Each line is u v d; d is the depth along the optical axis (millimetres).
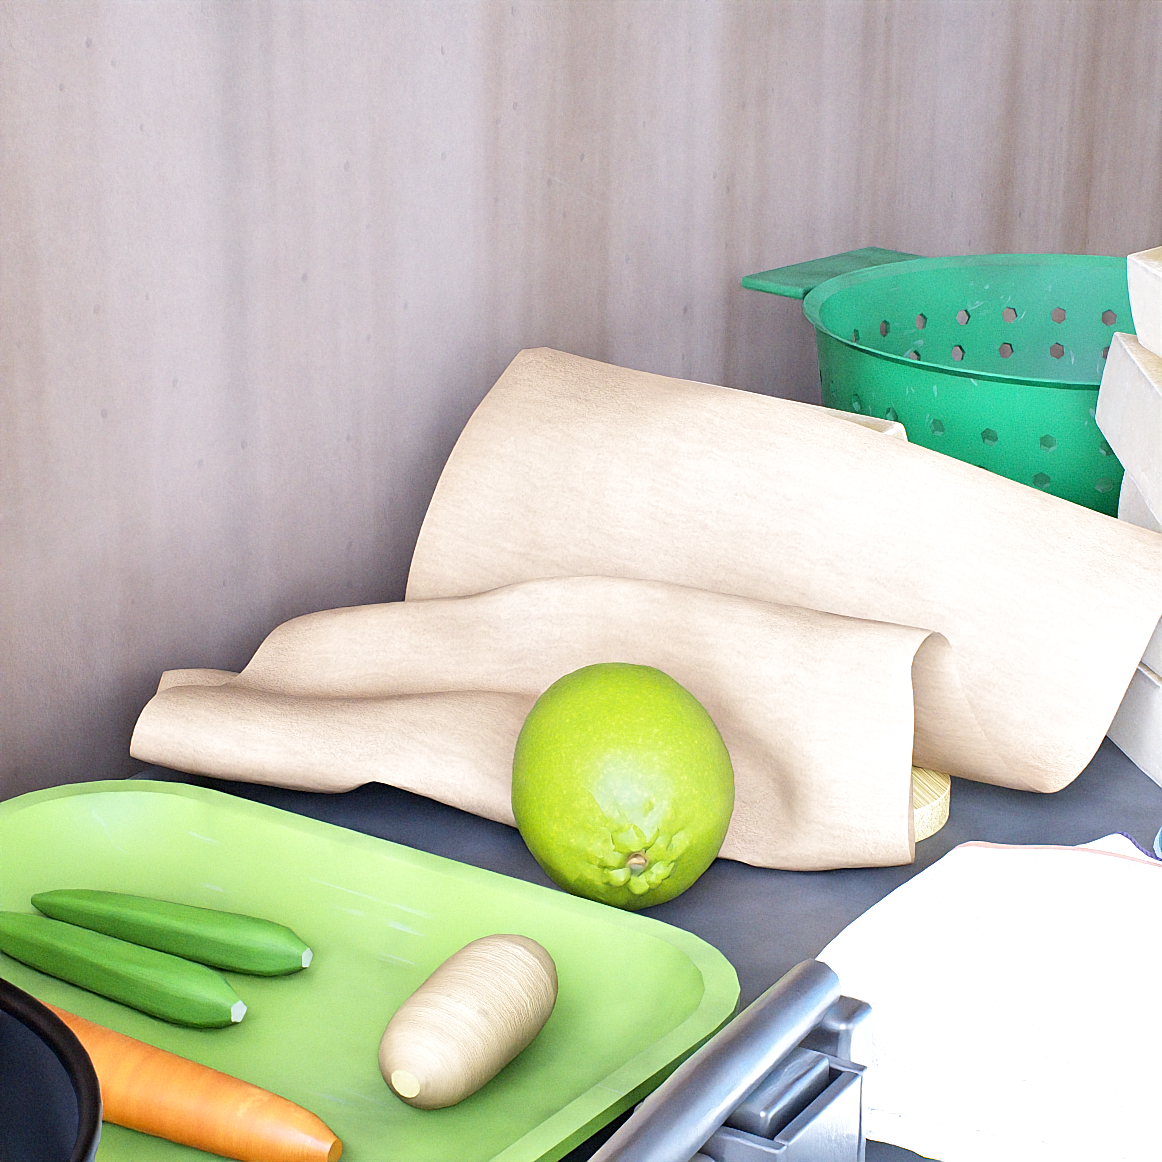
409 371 956
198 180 847
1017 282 1111
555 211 1013
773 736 772
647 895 736
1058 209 1387
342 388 926
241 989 704
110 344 828
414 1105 641
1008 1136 619
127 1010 692
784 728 768
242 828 758
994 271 1108
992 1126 620
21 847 756
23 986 704
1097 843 777
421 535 904
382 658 849
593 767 724
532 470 888
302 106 882
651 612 805
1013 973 683
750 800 785
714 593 795
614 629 814
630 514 872
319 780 793
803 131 1156
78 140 801
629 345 1072
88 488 831
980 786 841
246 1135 614
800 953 734
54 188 796
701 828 730
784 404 872
